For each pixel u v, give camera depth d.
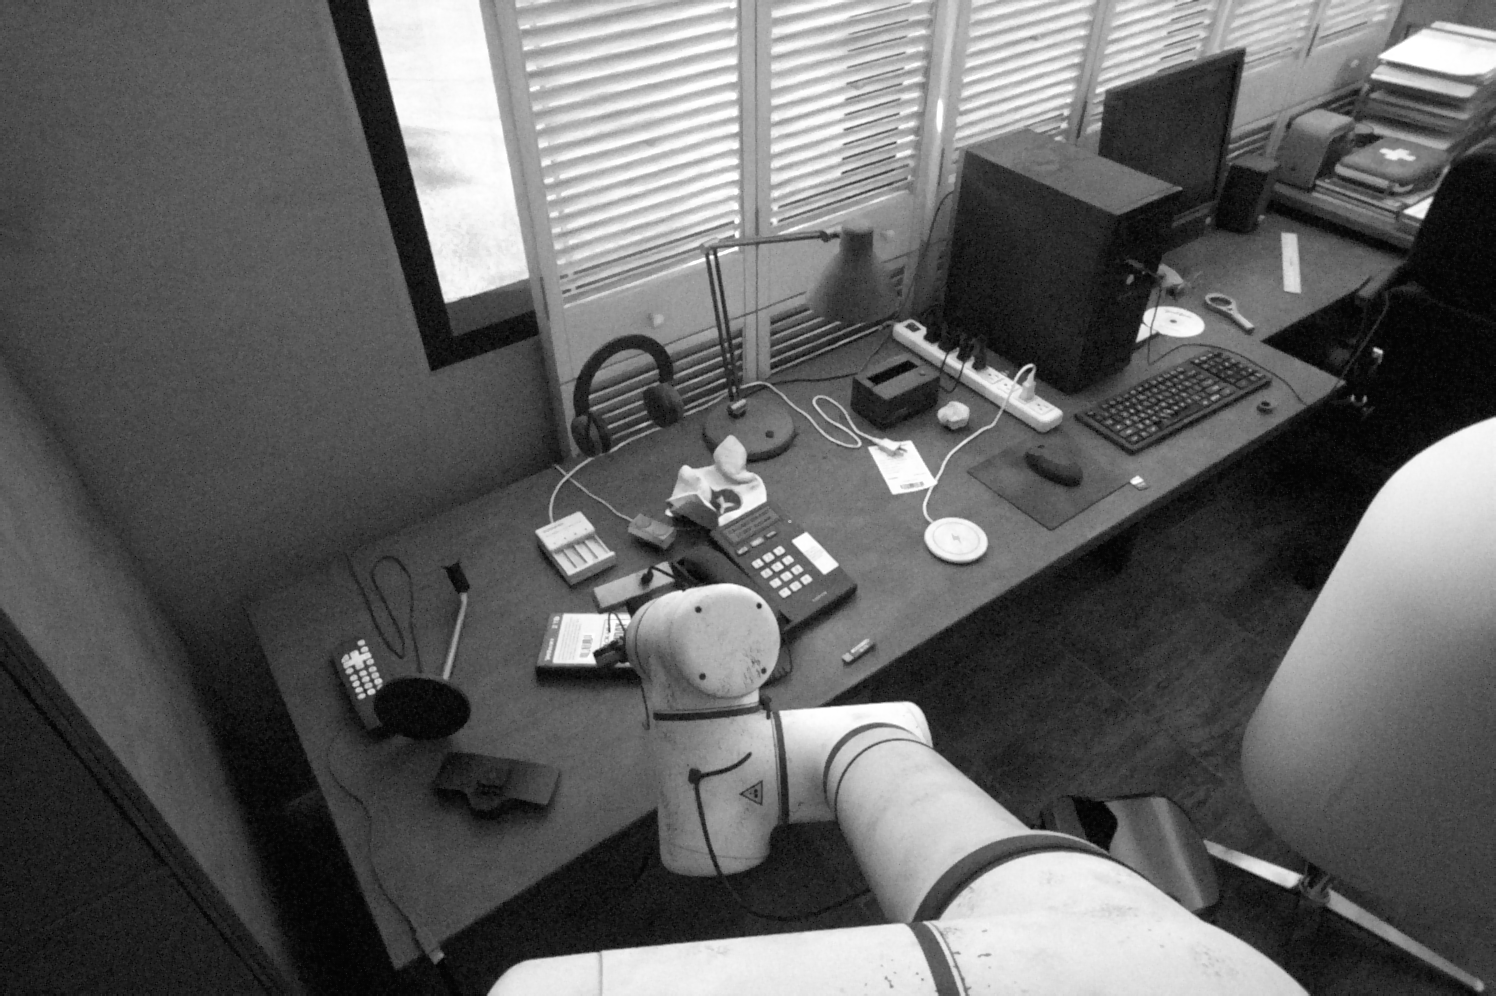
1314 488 2.734
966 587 1.448
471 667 1.341
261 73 1.201
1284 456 2.843
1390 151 2.417
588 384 1.477
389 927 1.070
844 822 0.691
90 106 1.122
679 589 1.449
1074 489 1.611
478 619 1.407
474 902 1.090
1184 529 2.611
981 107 1.904
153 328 1.285
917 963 0.311
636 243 1.591
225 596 1.563
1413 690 1.226
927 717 2.156
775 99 1.620
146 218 1.213
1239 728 2.132
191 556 1.491
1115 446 1.702
